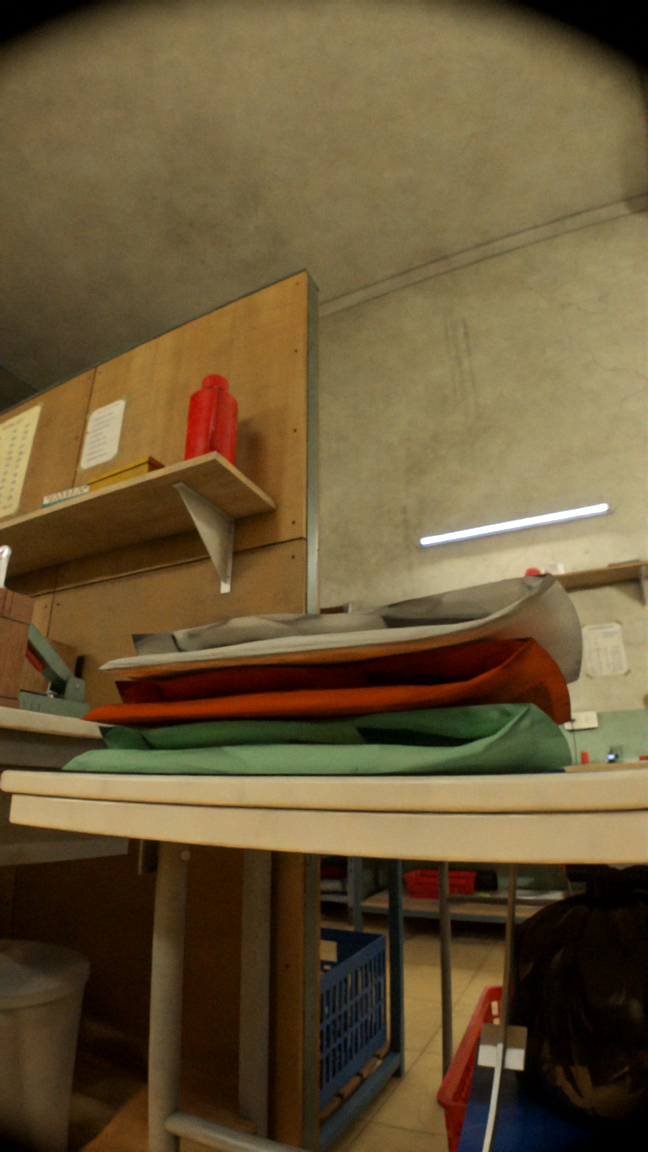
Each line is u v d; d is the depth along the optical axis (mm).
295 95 3162
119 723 418
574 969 386
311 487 1197
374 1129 988
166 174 3674
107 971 1024
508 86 3027
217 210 3967
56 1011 600
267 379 1320
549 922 445
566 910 453
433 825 248
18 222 3967
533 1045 395
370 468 4142
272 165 3629
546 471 3491
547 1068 366
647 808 210
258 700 357
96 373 1704
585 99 3034
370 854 258
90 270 4455
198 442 1112
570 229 3938
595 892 461
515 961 450
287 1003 849
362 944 1375
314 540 1169
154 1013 390
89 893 1102
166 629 1223
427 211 3953
